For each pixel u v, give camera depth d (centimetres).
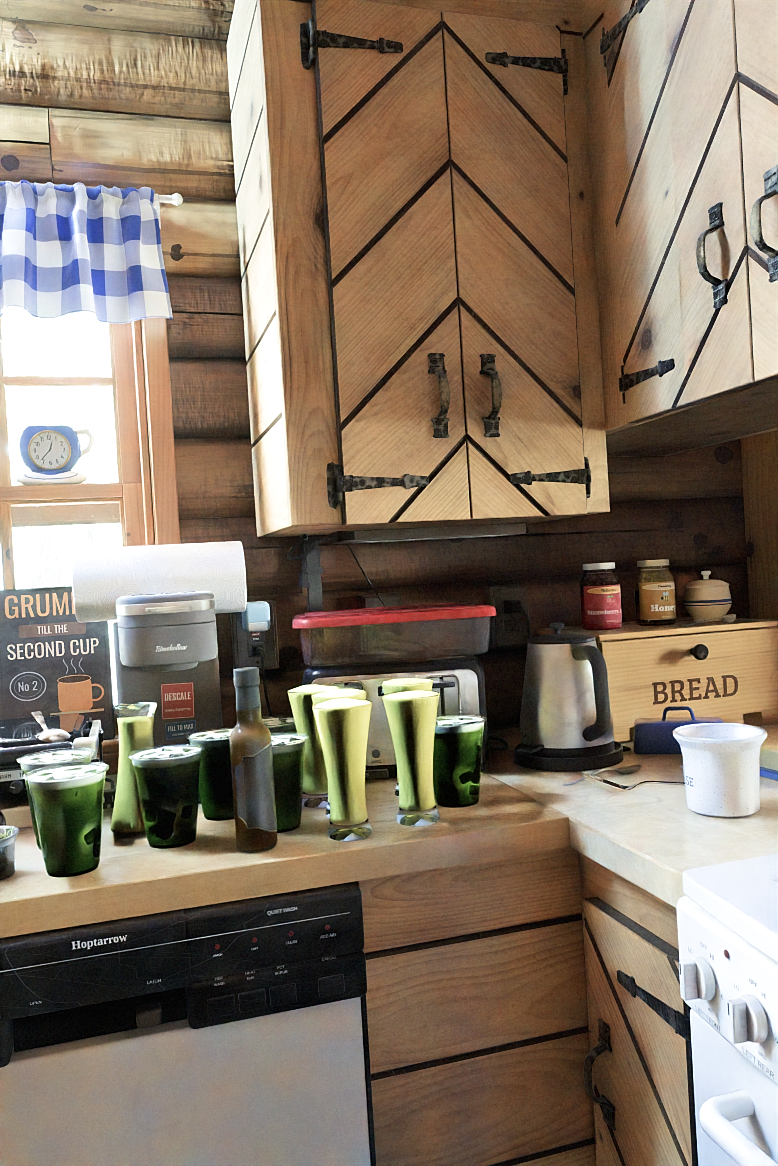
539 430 145.7
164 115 170.3
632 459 194.5
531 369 145.3
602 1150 116.2
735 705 169.5
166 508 164.5
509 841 116.6
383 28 138.5
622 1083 110.2
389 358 138.6
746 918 79.5
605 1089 114.5
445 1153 116.7
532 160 145.5
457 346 141.7
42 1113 100.3
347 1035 110.2
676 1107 99.2
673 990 98.3
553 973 121.1
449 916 116.9
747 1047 79.4
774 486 189.7
